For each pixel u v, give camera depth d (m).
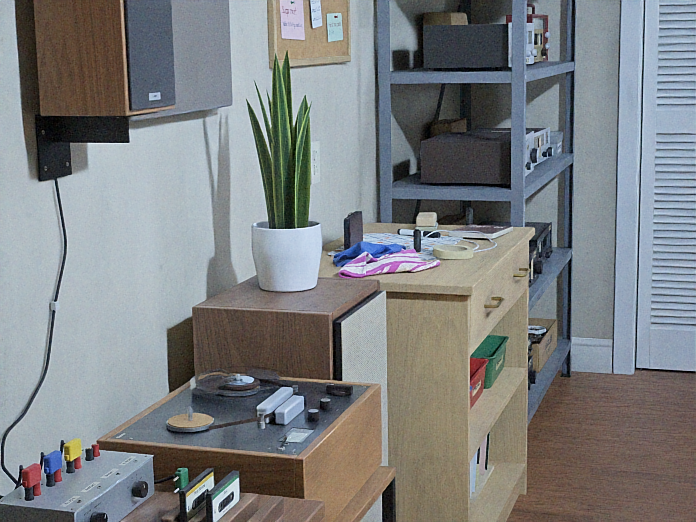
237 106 2.825
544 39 4.742
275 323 2.411
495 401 3.353
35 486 1.723
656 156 4.931
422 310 2.873
